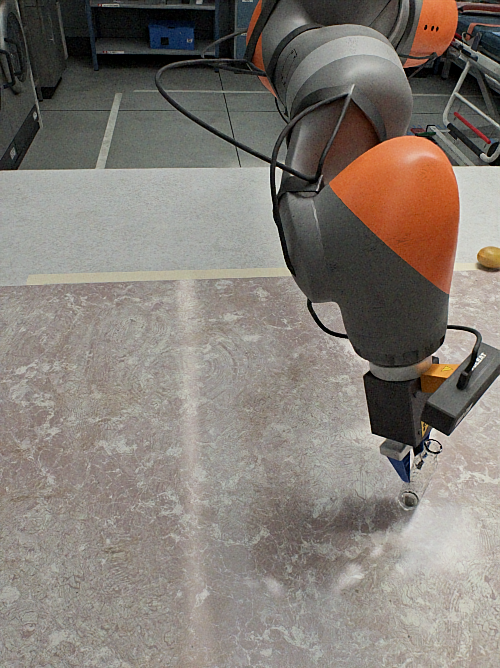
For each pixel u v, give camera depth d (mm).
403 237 430
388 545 599
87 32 4623
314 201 472
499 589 565
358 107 505
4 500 619
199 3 4205
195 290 949
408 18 861
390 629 530
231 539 596
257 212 1185
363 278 452
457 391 480
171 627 523
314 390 776
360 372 809
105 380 773
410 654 513
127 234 1089
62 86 4038
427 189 424
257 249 1067
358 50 528
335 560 583
